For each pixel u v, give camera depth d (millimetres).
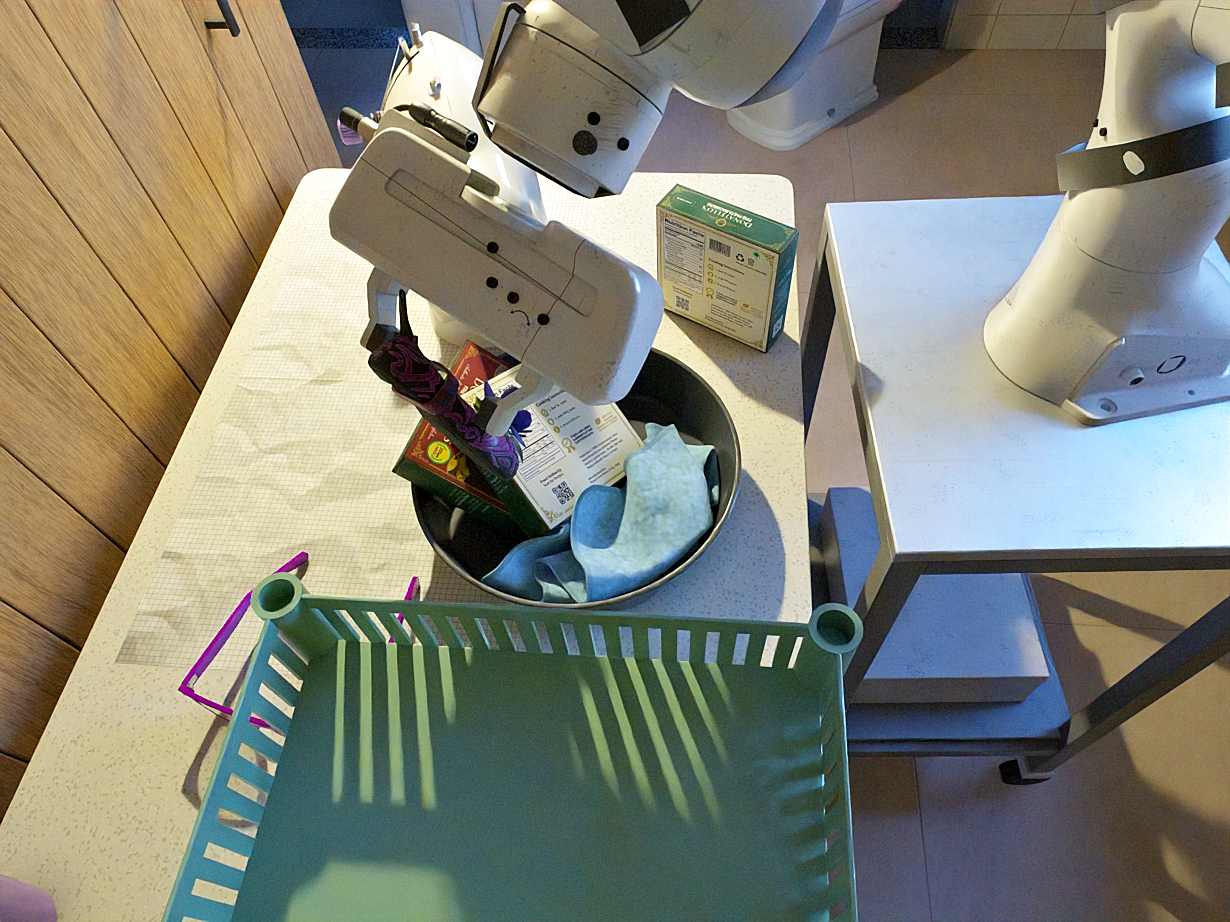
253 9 957
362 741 469
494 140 428
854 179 2149
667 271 826
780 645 454
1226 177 566
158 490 773
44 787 626
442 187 450
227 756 412
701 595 689
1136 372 699
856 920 357
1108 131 588
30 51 647
